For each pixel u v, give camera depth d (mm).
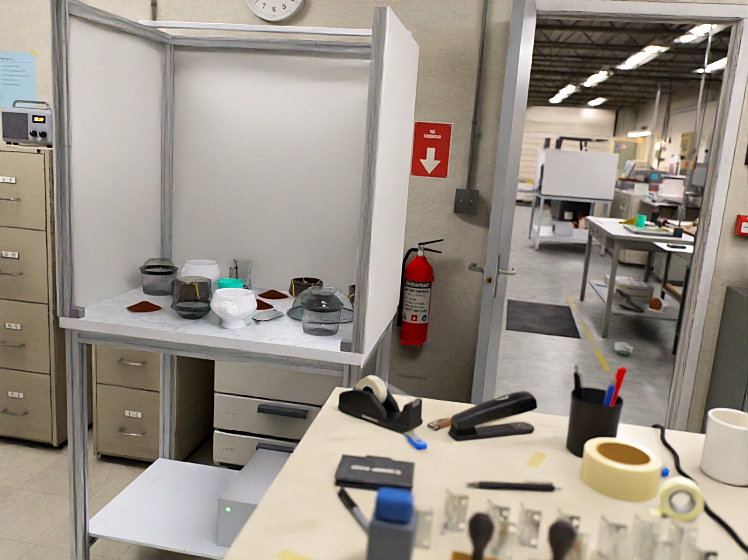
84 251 1930
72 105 1808
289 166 2262
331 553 800
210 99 2270
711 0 2807
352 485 951
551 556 825
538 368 4626
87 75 1858
